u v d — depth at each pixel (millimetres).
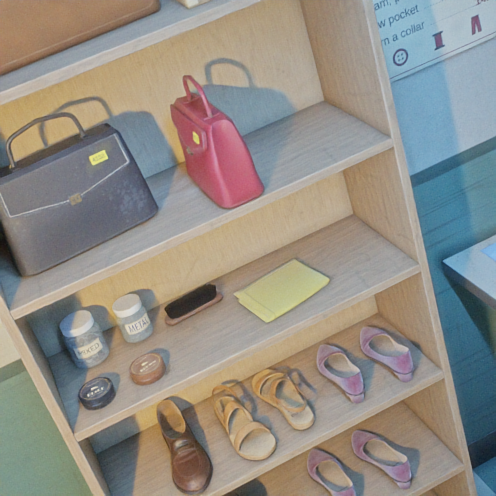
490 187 2226
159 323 1911
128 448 2054
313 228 2055
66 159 1558
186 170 1815
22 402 1957
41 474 2051
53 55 1469
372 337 2099
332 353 2089
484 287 2096
